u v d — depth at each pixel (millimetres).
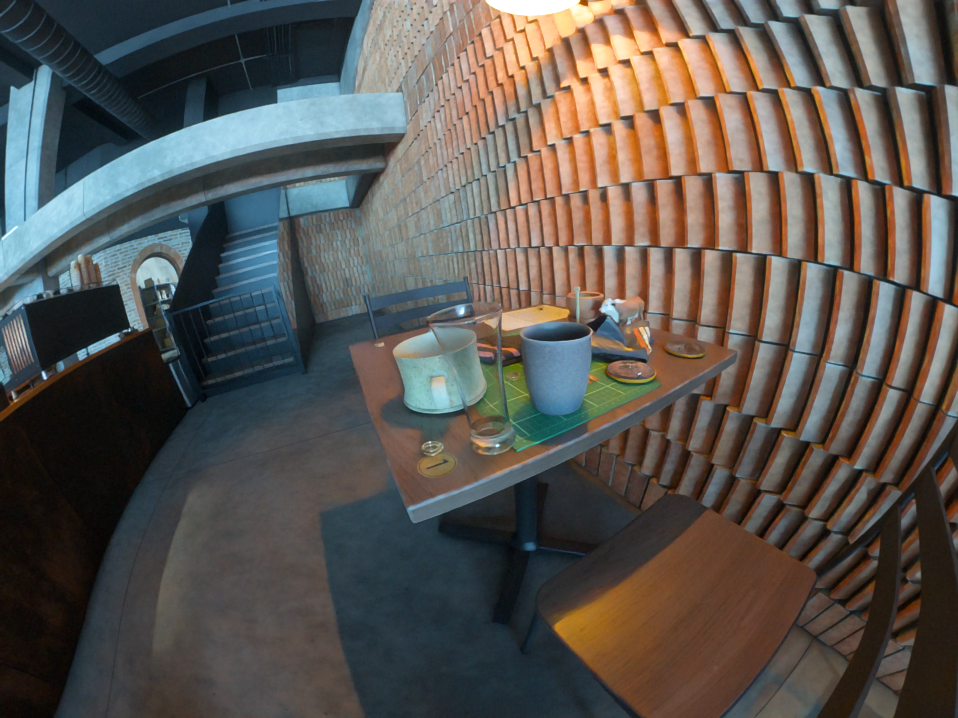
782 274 399
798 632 294
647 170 571
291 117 1432
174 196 1747
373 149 2398
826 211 263
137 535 824
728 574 317
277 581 773
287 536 973
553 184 876
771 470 486
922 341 145
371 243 4317
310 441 1617
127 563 648
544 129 787
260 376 2502
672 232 596
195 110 2268
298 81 3301
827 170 228
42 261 1000
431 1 862
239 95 2962
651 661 233
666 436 772
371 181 3217
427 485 269
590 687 421
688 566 359
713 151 418
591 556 427
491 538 901
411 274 2711
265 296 3219
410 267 2681
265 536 964
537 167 904
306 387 2391
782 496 460
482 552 891
